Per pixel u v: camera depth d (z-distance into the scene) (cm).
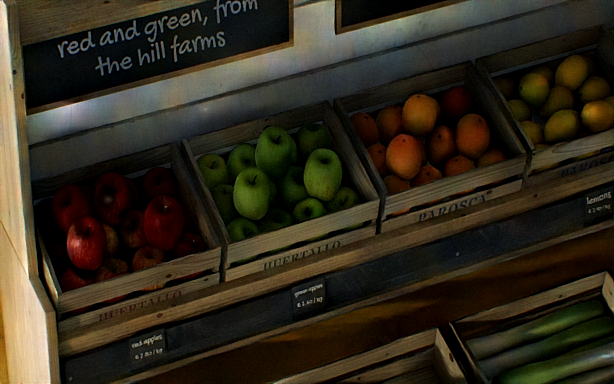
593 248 410.5
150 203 321.3
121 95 337.2
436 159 349.2
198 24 337.9
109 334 317.0
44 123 332.1
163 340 320.9
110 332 316.8
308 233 329.0
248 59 346.9
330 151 334.0
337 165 332.0
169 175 333.6
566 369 354.5
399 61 363.3
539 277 406.3
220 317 325.3
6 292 336.8
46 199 326.0
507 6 370.4
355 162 338.2
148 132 343.0
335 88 358.7
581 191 355.6
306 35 350.8
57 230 324.1
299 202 333.3
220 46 341.9
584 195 354.0
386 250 338.5
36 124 331.5
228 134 341.0
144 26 332.9
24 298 321.3
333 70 356.8
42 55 325.7
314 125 347.8
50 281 312.4
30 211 310.1
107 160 331.2
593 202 355.5
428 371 359.3
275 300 329.5
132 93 338.1
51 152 335.1
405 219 339.2
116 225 325.1
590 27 371.3
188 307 322.4
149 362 321.0
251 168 328.0
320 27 351.6
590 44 373.9
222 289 324.6
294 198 336.3
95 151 339.3
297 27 349.2
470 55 370.9
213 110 347.7
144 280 316.3
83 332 314.6
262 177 327.0
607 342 362.3
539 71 366.4
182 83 342.2
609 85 372.9
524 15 373.6
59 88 329.8
